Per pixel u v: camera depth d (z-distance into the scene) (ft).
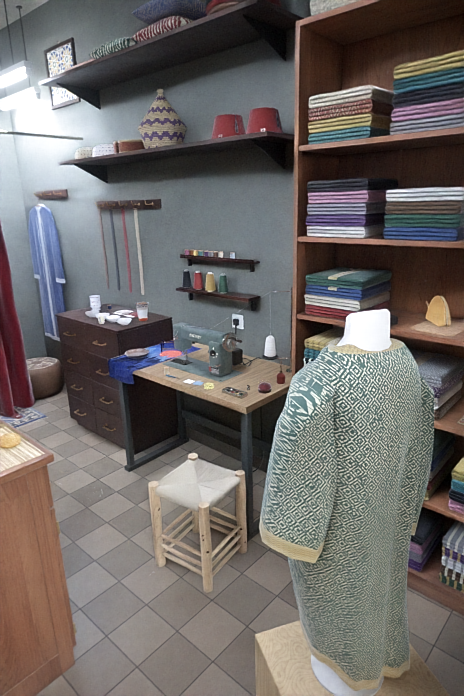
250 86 7.782
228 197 8.661
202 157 8.855
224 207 8.783
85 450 10.810
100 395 10.648
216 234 9.081
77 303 13.279
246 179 8.288
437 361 6.317
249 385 7.553
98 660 5.814
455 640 5.946
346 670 3.689
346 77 6.647
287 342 8.538
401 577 3.616
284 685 3.937
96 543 7.827
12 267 14.101
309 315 6.781
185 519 8.359
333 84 6.564
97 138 10.871
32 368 13.511
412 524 3.492
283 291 7.919
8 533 4.817
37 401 13.607
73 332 10.797
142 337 10.058
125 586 6.929
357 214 6.029
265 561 7.335
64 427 11.962
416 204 5.457
